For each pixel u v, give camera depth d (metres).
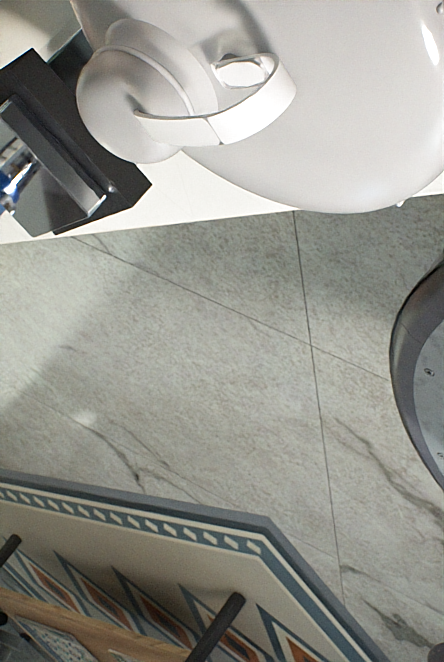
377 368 1.522
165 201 0.484
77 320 1.945
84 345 2.003
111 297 1.812
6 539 3.269
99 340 1.953
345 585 2.117
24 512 2.959
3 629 4.173
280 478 1.940
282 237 1.429
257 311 1.591
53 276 1.876
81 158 0.366
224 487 2.105
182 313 1.717
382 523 1.845
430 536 1.783
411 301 0.911
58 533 2.920
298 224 1.390
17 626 4.125
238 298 1.595
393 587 2.002
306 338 1.569
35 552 3.189
